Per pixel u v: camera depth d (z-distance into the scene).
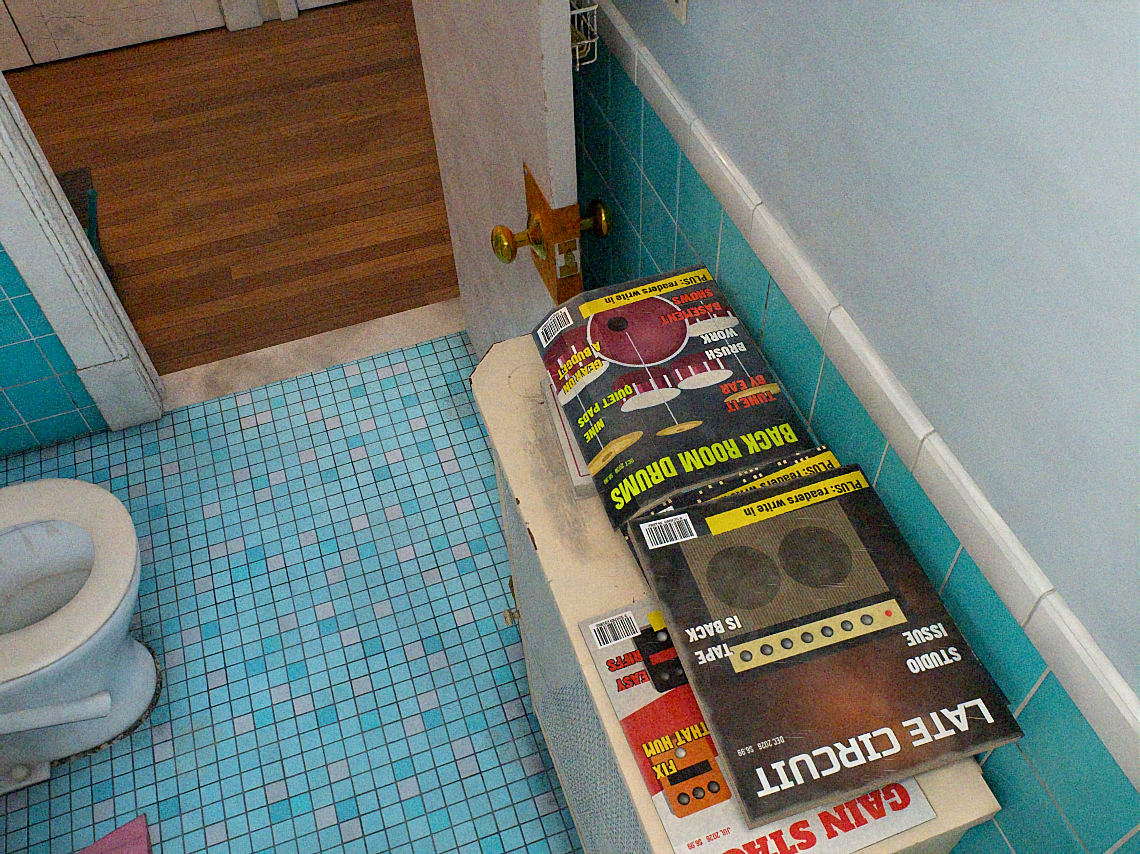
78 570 1.791
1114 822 0.711
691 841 0.821
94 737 1.821
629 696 0.901
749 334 1.102
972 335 0.722
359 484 2.199
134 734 1.858
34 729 1.686
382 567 2.065
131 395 2.255
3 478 2.241
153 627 1.995
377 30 3.378
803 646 0.791
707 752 0.867
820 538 0.855
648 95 1.180
